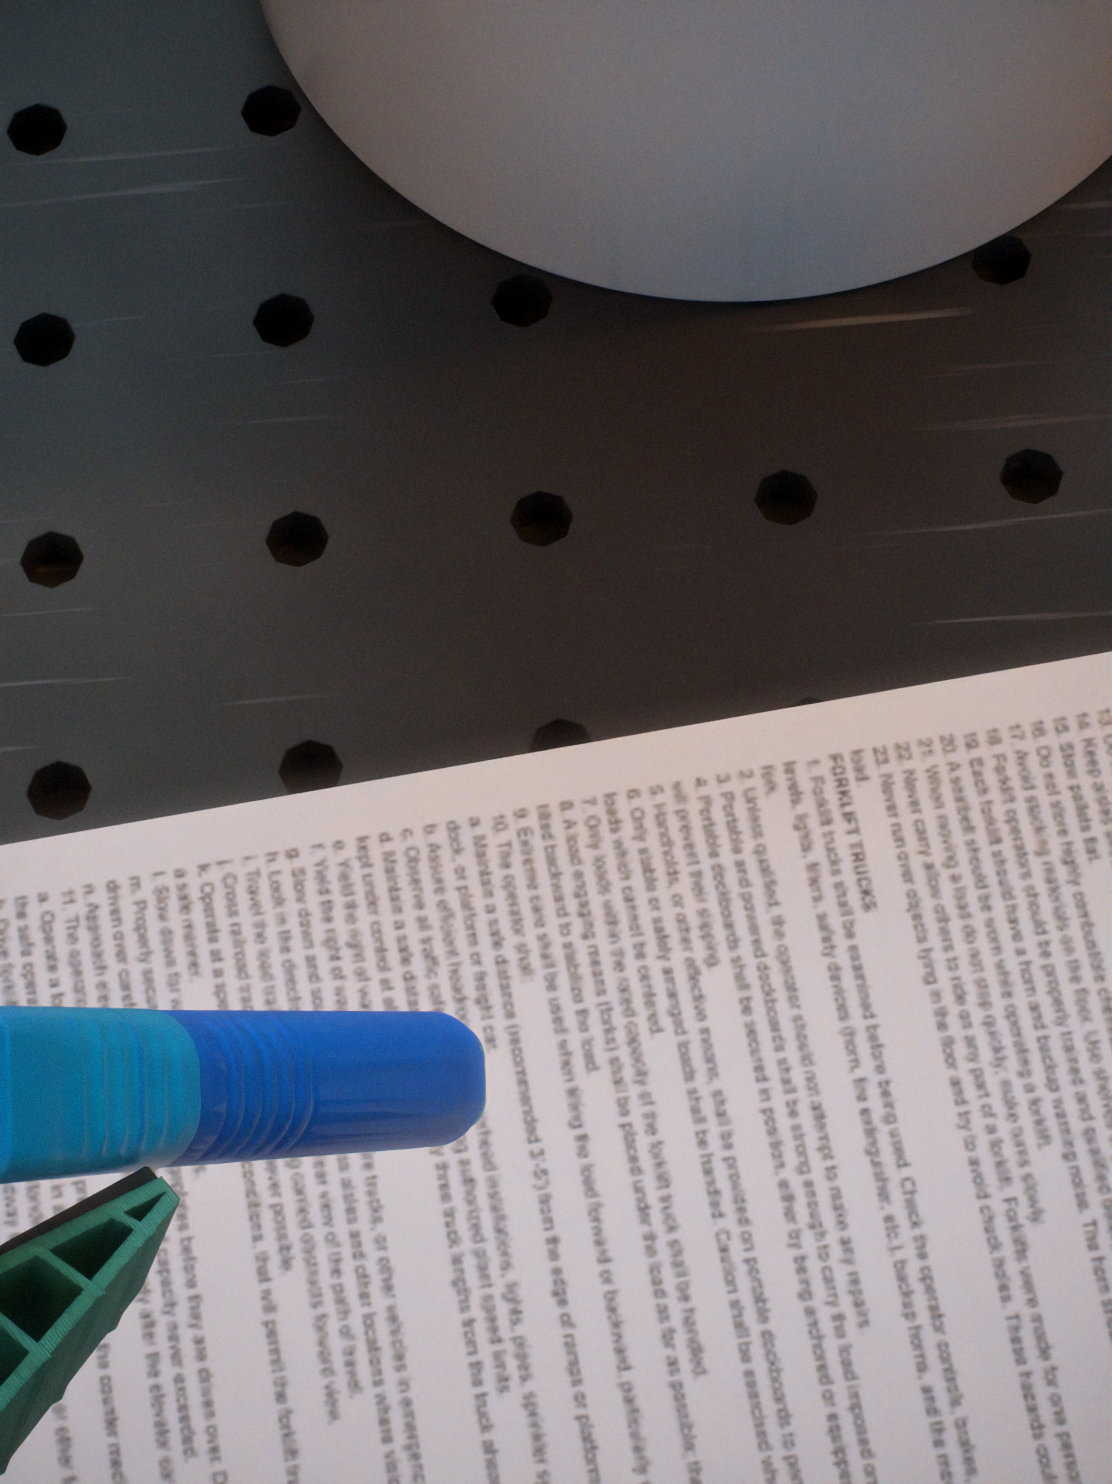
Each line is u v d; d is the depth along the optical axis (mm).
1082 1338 726
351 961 761
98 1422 725
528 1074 750
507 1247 736
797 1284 732
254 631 826
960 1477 716
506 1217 739
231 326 856
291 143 875
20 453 845
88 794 825
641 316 854
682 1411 722
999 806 770
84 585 832
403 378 850
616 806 772
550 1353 728
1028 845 766
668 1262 734
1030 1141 741
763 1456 719
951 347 848
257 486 840
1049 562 827
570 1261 735
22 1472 722
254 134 876
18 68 885
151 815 809
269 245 865
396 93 820
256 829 773
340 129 866
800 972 757
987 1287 730
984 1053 749
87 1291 382
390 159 853
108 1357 730
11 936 765
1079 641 819
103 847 772
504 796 774
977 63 778
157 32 888
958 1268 732
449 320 855
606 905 764
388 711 817
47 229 868
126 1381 728
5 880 770
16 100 882
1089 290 853
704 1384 724
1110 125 846
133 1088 391
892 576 826
